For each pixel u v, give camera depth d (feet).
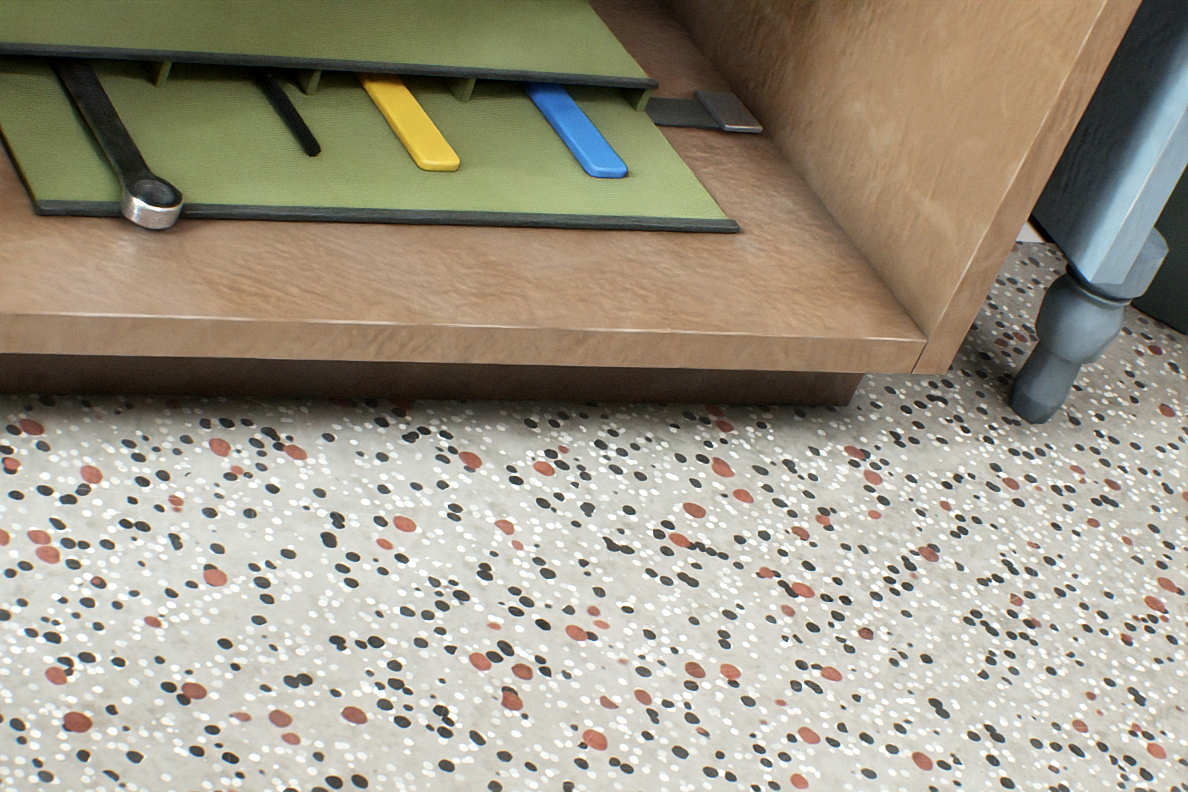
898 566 3.726
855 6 3.904
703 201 3.819
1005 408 4.155
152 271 3.240
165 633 3.101
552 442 3.666
